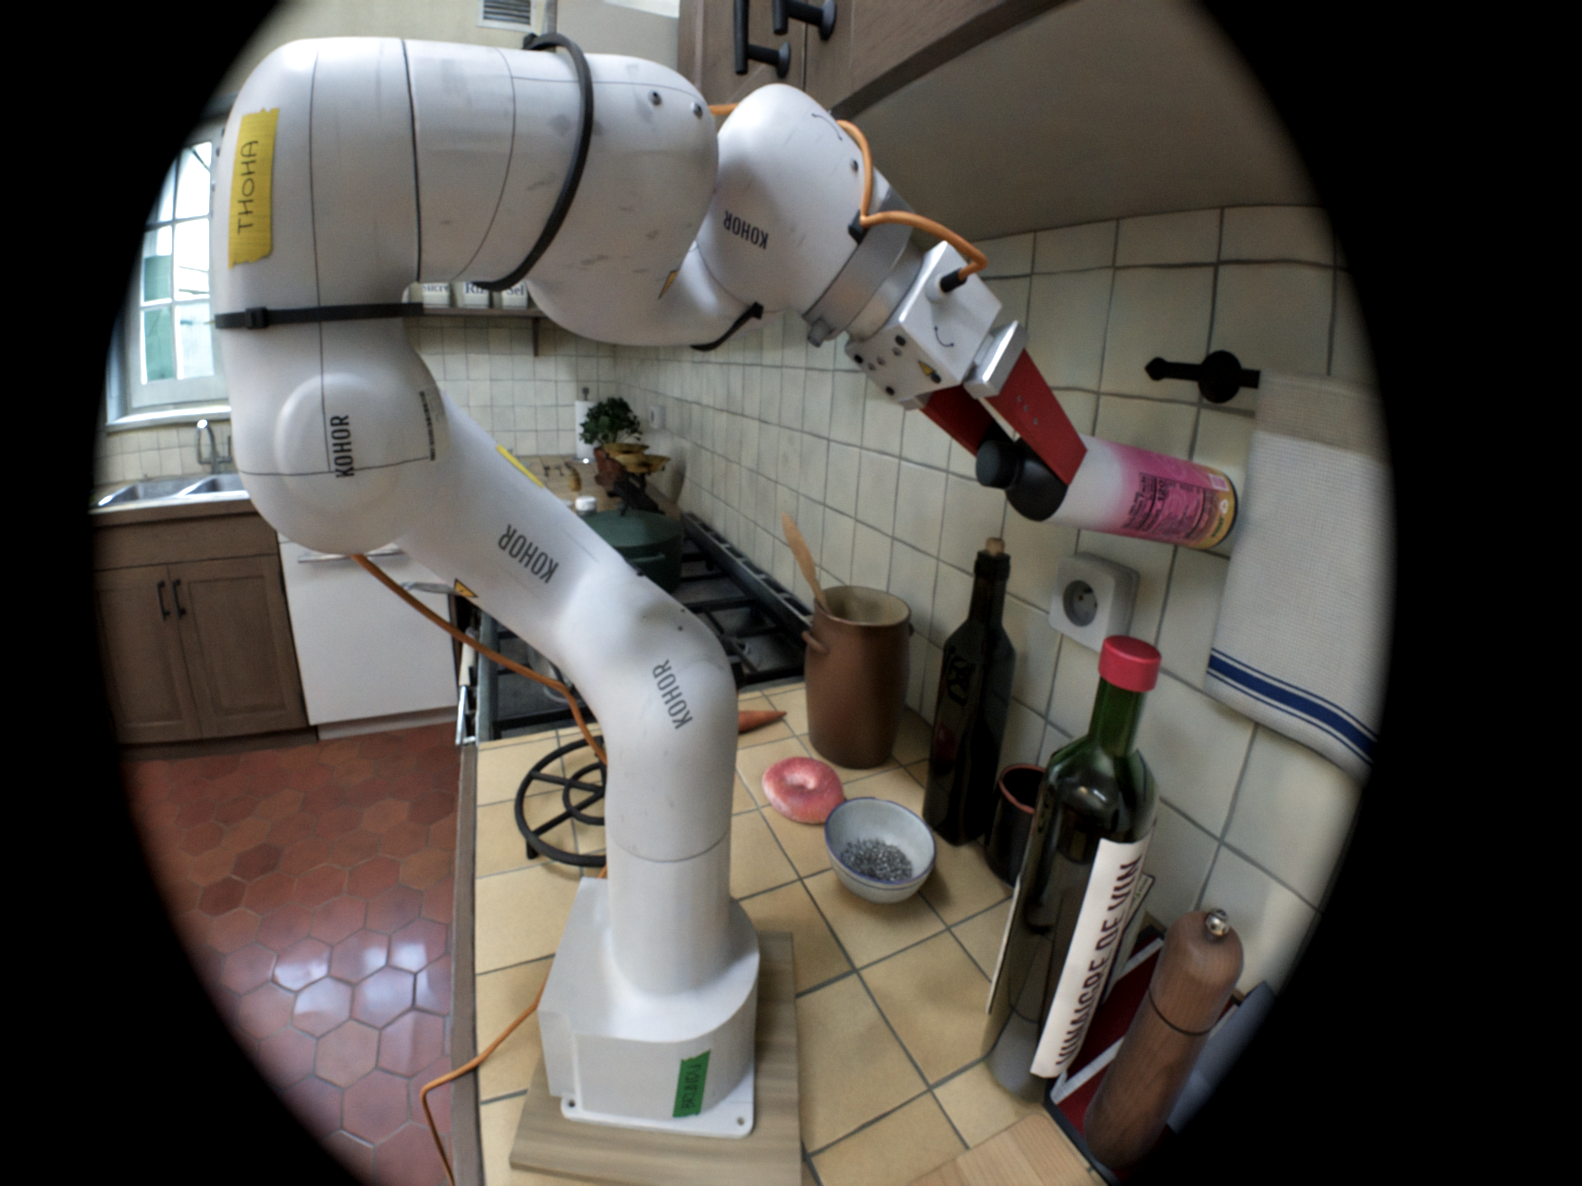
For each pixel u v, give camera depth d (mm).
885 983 457
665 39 628
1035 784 576
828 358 1005
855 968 470
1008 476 347
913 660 839
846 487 977
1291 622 354
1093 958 319
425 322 2476
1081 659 580
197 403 2328
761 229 289
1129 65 246
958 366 302
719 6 507
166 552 1780
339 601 2071
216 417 2189
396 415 196
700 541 1556
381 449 193
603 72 215
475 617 1340
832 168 276
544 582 371
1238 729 433
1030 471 347
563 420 2813
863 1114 363
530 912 503
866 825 590
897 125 363
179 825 1665
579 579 379
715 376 1535
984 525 697
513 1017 413
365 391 187
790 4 328
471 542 342
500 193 202
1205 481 370
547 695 897
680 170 233
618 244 240
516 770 684
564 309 279
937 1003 439
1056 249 572
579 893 419
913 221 249
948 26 251
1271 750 406
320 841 1738
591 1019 332
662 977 338
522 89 197
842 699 687
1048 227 574
